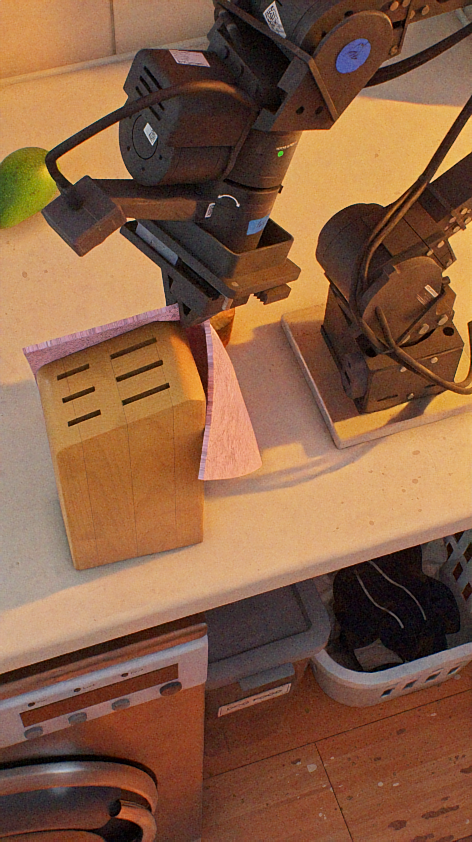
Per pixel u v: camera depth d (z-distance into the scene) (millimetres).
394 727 1903
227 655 1546
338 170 1271
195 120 713
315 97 730
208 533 1049
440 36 1382
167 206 767
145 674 1101
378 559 1907
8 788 1186
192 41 1361
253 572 1032
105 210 733
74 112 1302
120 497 941
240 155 775
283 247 828
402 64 820
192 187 797
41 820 1210
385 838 1815
